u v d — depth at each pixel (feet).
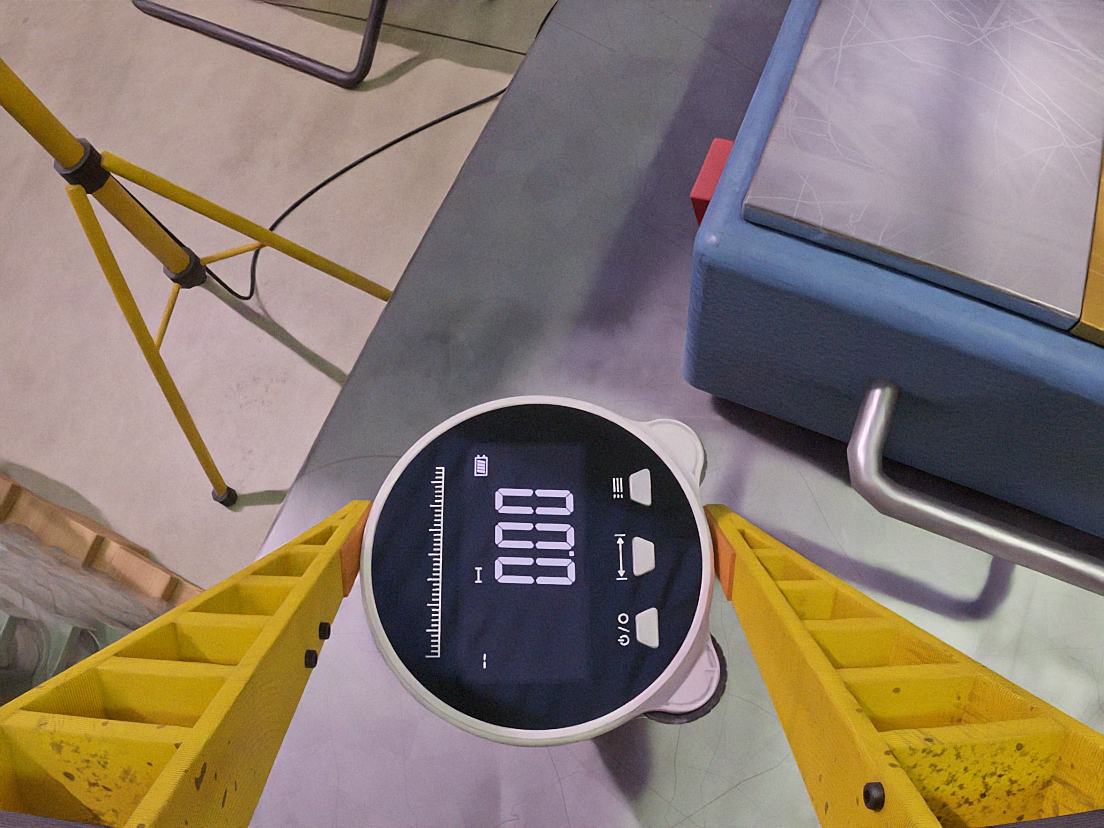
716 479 0.759
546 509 0.531
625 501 0.534
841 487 0.743
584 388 0.803
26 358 4.340
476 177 0.903
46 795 0.286
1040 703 0.307
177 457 4.016
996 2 0.551
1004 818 0.298
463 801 0.684
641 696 0.487
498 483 0.537
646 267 0.842
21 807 0.285
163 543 3.866
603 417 0.555
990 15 0.547
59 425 4.162
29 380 4.286
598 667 0.495
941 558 0.711
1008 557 0.530
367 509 0.568
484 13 4.824
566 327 0.828
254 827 0.691
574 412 0.557
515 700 0.487
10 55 5.321
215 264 4.393
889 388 0.571
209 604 0.406
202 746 0.277
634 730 0.691
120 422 4.123
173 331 4.276
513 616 0.506
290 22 5.000
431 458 0.543
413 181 4.430
